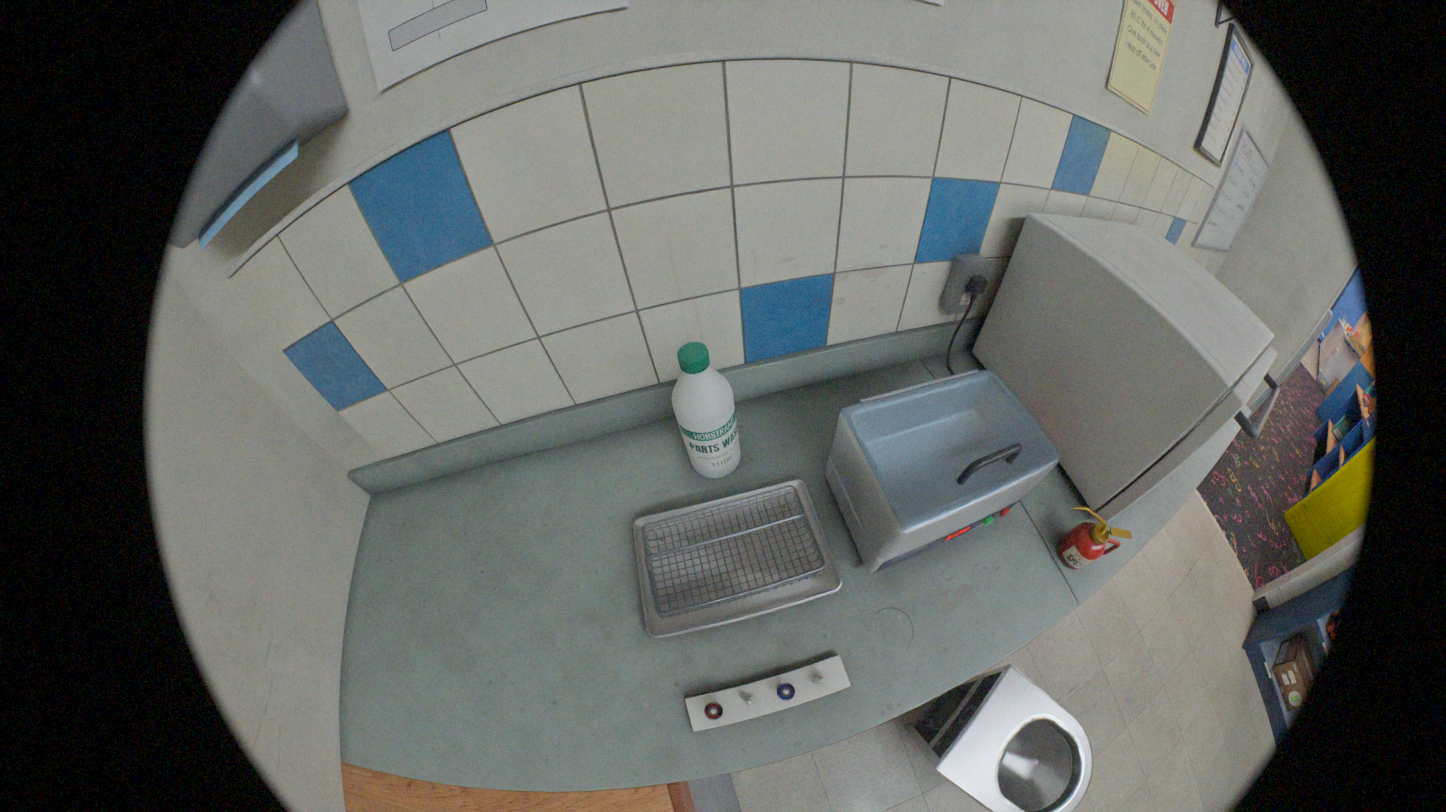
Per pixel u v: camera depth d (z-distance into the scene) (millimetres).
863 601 463
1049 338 527
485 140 272
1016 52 313
